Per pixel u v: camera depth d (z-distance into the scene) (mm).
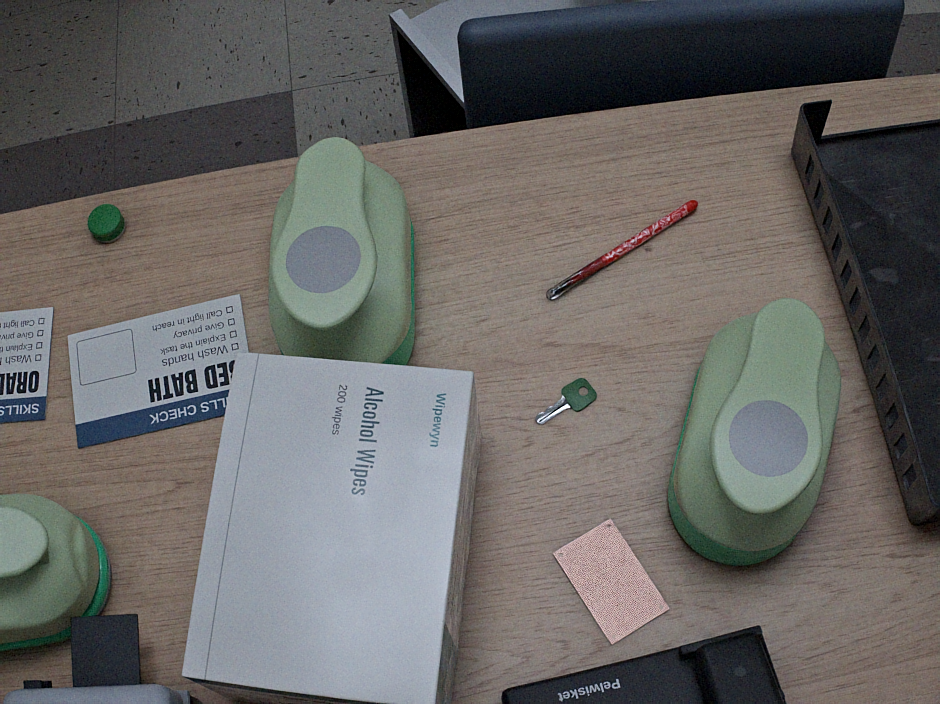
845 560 859
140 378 930
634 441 900
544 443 902
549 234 967
